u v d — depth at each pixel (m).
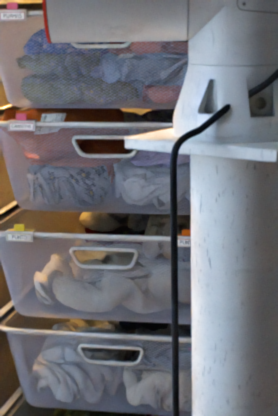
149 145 1.037
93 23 1.008
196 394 1.108
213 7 0.995
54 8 0.996
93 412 1.730
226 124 1.000
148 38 1.033
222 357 1.068
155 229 1.640
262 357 1.062
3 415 1.666
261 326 1.055
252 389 1.068
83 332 1.567
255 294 1.047
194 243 1.077
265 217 1.033
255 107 1.003
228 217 1.036
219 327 1.064
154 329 1.783
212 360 1.077
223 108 0.998
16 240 1.523
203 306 1.075
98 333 1.562
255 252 1.039
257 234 1.035
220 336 1.065
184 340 1.534
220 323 1.062
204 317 1.076
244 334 1.056
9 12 1.466
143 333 1.826
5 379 2.114
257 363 1.062
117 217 1.864
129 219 1.849
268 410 1.076
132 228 1.857
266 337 1.059
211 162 1.035
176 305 1.007
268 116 1.000
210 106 1.023
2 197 2.069
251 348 1.059
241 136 0.998
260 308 1.051
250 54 0.998
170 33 1.022
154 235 1.640
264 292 1.049
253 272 1.043
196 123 1.018
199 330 1.086
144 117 1.732
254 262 1.041
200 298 1.077
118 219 1.866
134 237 1.487
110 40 1.038
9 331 1.592
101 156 1.514
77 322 1.880
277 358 1.069
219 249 1.047
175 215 0.989
